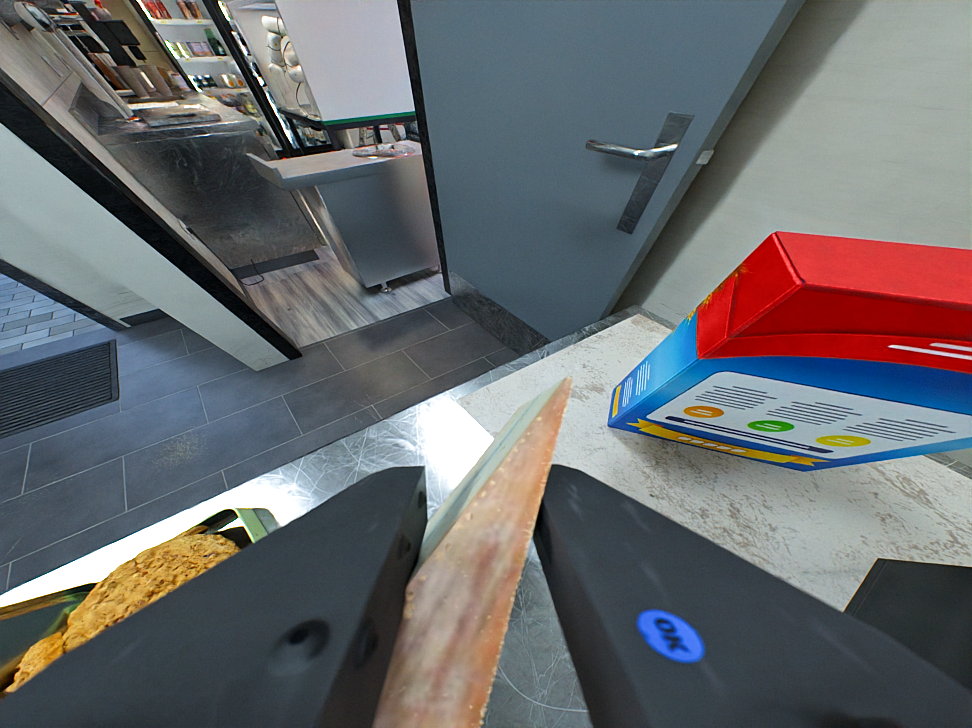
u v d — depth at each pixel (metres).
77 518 0.999
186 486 1.067
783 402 0.177
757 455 0.251
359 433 0.287
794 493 0.244
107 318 1.577
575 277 0.854
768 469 0.257
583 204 0.695
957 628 0.151
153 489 1.061
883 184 0.448
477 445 0.277
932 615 0.162
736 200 0.588
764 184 0.544
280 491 0.251
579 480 0.081
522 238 0.935
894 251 0.126
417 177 1.390
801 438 0.207
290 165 1.225
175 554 0.171
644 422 0.255
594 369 0.337
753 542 0.221
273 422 1.241
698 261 0.709
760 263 0.141
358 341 1.567
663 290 0.823
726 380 0.174
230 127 1.413
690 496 0.243
